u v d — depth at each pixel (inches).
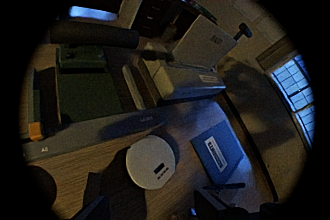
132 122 12.36
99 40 6.06
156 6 60.96
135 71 17.61
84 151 9.81
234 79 93.21
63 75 10.41
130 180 10.77
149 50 15.26
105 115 11.18
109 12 74.62
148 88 17.42
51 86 10.35
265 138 82.62
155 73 15.35
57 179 7.72
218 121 23.43
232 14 80.27
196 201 3.40
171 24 94.42
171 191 12.28
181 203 12.16
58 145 7.98
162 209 10.90
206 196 3.00
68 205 7.31
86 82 11.51
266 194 75.39
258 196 68.69
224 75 98.84
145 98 16.27
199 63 19.46
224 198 15.50
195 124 19.27
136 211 9.70
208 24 12.07
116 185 9.95
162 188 11.96
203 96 21.49
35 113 7.25
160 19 70.50
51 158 8.11
